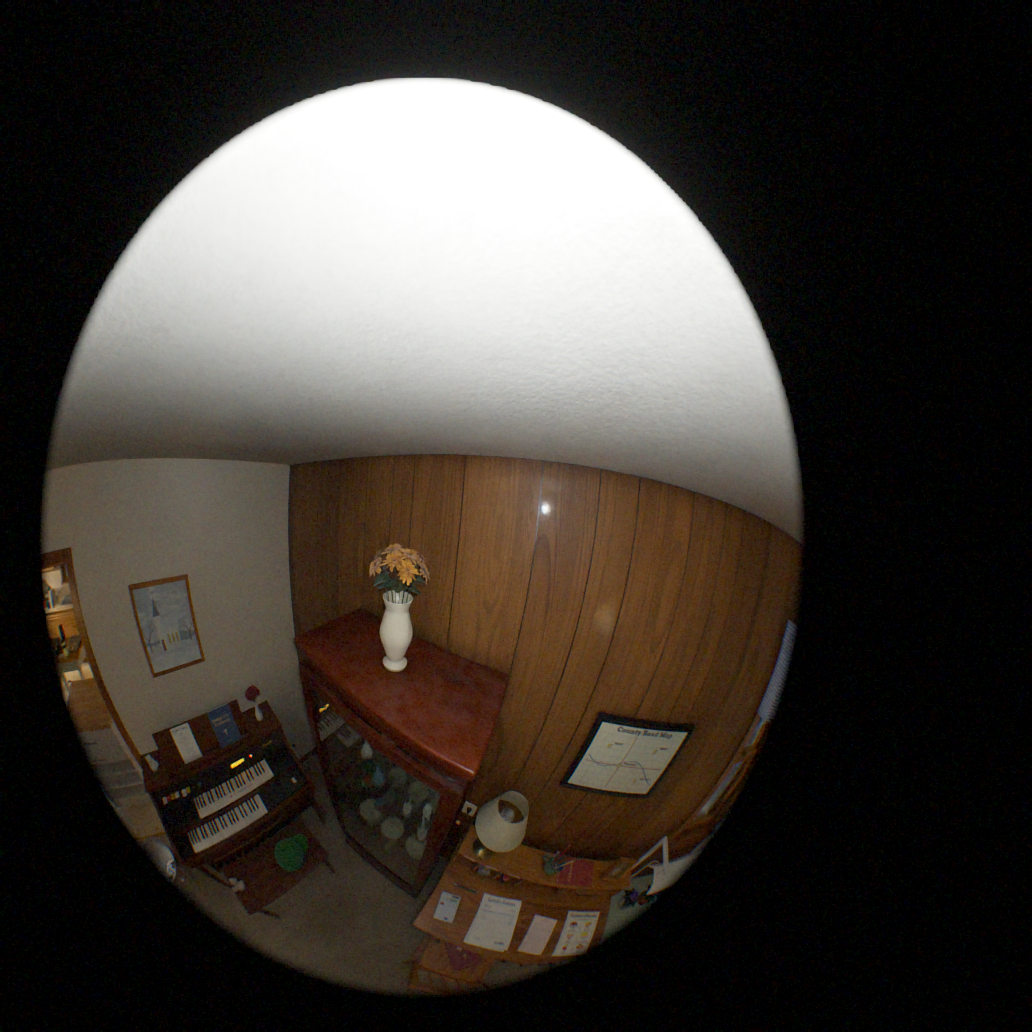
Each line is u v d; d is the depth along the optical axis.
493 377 0.225
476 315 0.135
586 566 0.526
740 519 0.201
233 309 0.098
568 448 0.410
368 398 0.324
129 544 0.485
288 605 1.472
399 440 0.606
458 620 0.761
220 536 0.992
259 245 0.057
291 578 1.451
